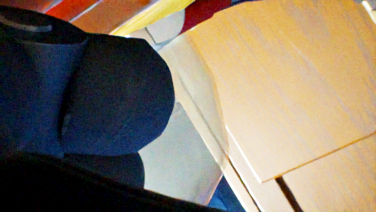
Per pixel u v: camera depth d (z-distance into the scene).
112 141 0.112
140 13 0.319
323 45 0.798
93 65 0.109
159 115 0.113
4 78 0.099
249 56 0.855
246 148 0.904
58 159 0.065
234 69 0.873
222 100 0.899
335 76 0.803
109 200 0.061
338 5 0.771
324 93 0.818
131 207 0.060
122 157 0.130
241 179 0.957
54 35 0.108
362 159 0.849
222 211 0.062
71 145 0.111
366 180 0.856
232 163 0.957
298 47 0.816
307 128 0.846
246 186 0.957
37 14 0.115
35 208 0.059
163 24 0.448
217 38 0.871
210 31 0.873
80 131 0.110
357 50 0.777
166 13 0.389
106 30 0.324
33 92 0.102
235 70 0.873
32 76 0.103
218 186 5.386
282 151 0.876
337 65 0.797
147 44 0.116
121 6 0.318
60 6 0.190
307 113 0.839
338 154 0.865
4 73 0.099
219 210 0.062
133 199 0.061
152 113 0.113
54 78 0.106
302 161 0.865
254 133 0.890
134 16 0.319
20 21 0.108
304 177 0.903
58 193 0.061
